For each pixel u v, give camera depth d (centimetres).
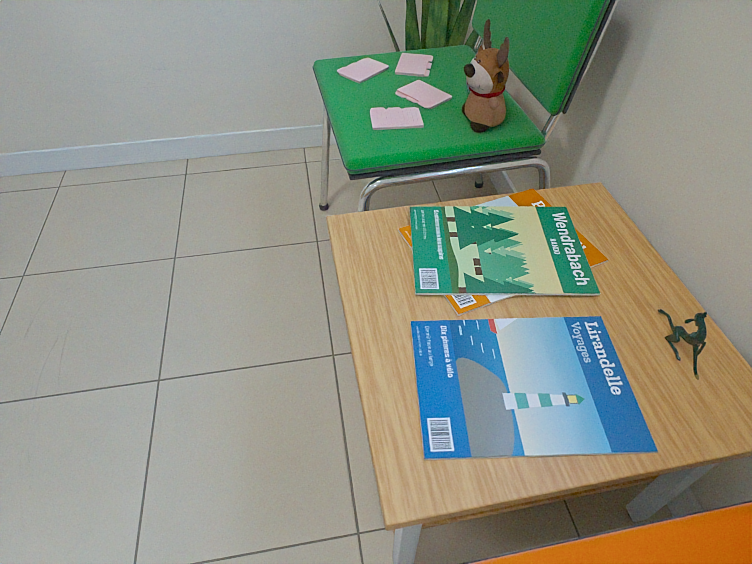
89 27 138.8
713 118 74.8
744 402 65.6
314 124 172.0
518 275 79.5
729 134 72.4
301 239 145.2
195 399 110.8
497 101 90.8
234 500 96.3
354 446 103.5
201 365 116.6
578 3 82.9
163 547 90.8
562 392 66.1
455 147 93.8
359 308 76.3
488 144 94.6
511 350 70.5
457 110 102.4
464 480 58.9
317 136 174.3
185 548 90.7
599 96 101.9
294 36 149.7
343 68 113.7
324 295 131.1
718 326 79.0
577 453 60.5
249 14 143.2
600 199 93.8
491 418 63.6
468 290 77.4
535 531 92.5
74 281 134.3
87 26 138.5
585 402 65.1
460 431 62.4
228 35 146.4
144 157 169.0
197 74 153.1
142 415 108.2
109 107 155.9
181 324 124.6
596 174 106.5
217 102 160.6
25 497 96.7
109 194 159.3
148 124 162.0
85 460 101.6
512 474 59.4
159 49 146.0
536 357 69.7
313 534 92.2
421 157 92.8
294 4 143.3
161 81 152.8
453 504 57.1
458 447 61.1
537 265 80.9
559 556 47.5
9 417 107.9
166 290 132.2
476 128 95.7
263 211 153.6
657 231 90.0
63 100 152.0
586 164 109.7
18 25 135.5
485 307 76.4
